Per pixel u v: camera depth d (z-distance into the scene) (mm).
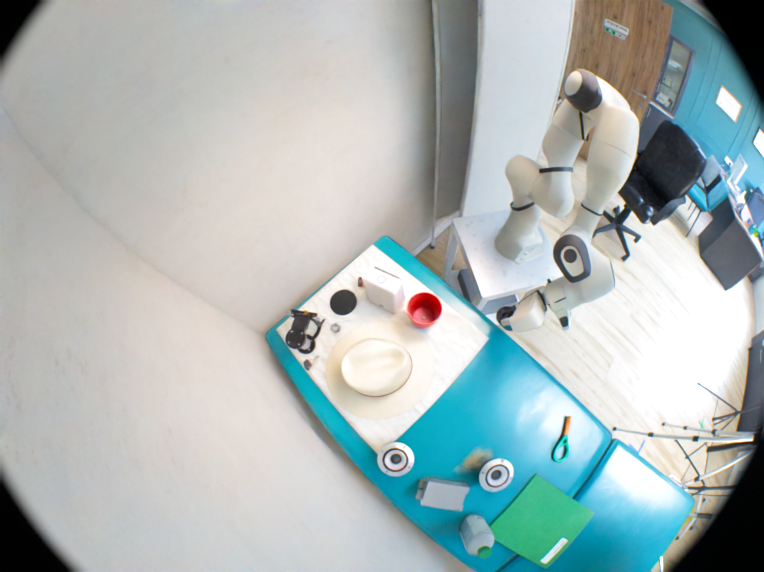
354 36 493
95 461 95
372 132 780
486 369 672
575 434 491
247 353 761
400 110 788
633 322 1097
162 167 411
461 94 807
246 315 918
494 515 427
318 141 672
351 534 350
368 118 729
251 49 374
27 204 120
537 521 362
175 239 538
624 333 1087
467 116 906
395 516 559
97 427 130
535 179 591
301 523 294
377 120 758
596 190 399
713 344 654
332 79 557
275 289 950
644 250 1319
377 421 647
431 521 458
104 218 354
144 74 254
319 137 665
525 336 1271
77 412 114
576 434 489
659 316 1033
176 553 85
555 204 560
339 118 663
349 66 556
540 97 696
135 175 370
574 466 436
